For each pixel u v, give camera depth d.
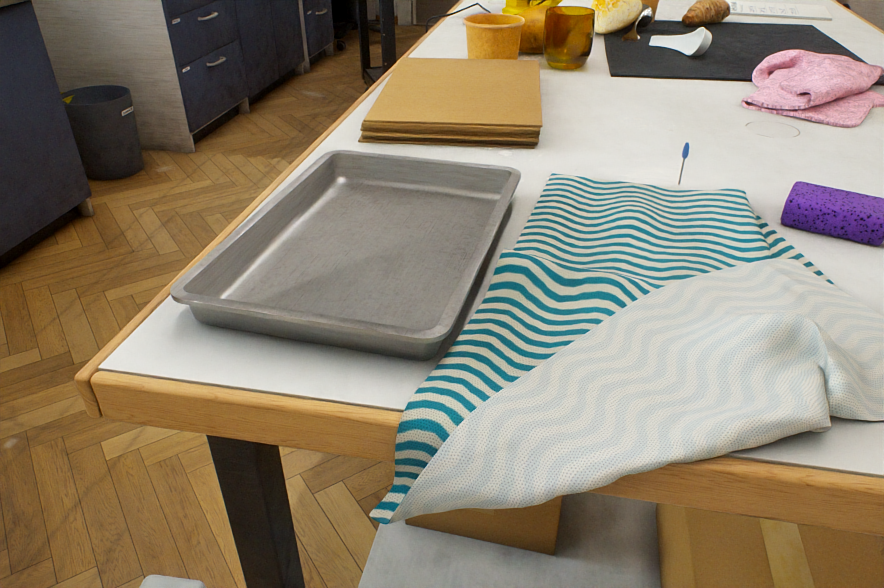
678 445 0.379
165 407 0.444
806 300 0.507
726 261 0.562
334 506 1.428
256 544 0.595
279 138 3.303
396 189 0.694
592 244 0.593
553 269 0.523
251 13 3.500
